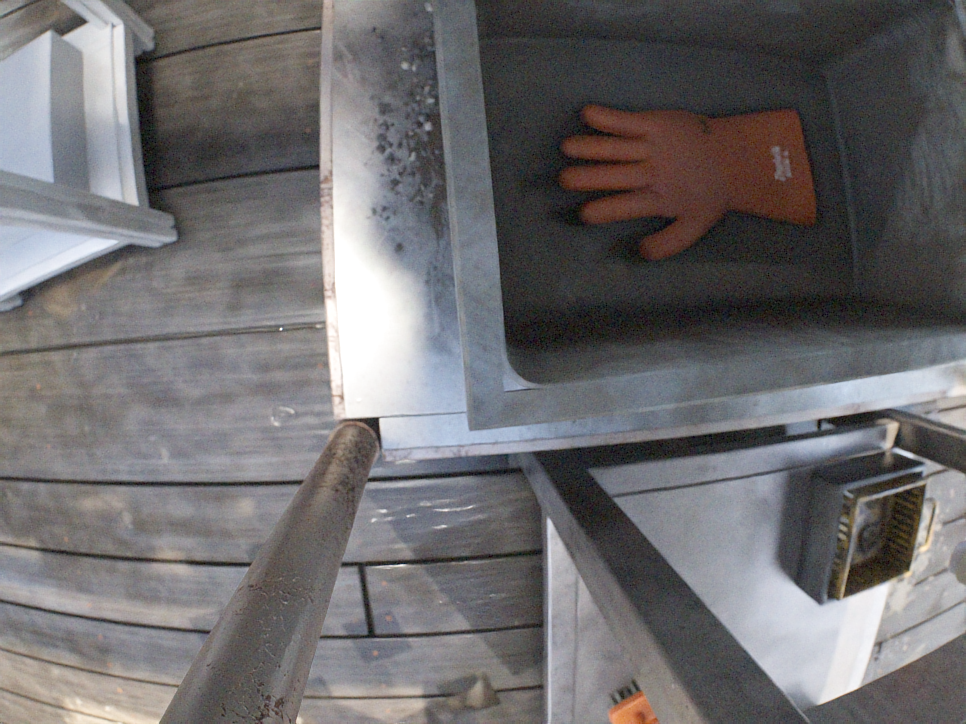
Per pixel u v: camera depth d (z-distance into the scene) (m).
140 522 0.855
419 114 0.505
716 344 0.379
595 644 0.710
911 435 0.697
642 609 0.347
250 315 0.837
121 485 0.847
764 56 0.517
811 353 0.329
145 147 0.786
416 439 0.540
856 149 0.517
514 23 0.466
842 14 0.398
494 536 0.910
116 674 0.883
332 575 0.272
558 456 0.719
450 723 0.950
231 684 0.151
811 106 0.532
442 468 0.890
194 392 0.841
